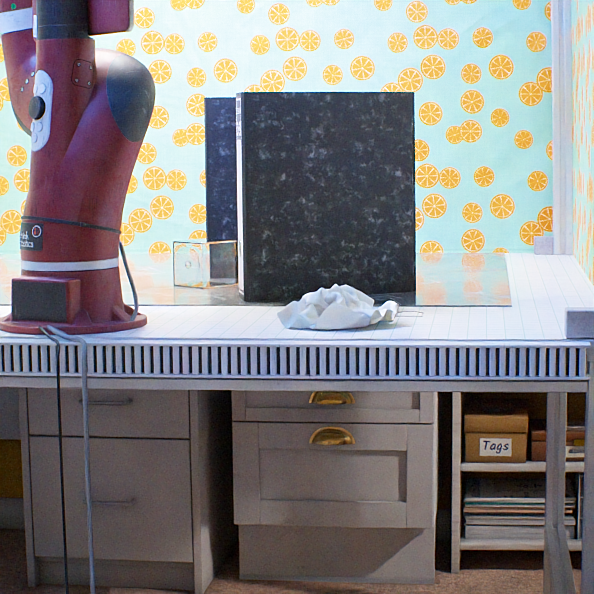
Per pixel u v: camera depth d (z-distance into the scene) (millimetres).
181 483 3452
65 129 2038
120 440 3461
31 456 3497
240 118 2325
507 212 3192
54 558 3539
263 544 3583
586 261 2708
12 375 2030
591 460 1938
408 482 3451
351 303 2071
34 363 1977
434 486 3482
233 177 2694
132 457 3462
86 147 2036
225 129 2683
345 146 2373
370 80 3198
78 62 2041
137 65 2106
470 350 1902
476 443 3594
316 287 2383
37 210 2048
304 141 2347
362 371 1922
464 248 3213
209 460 3559
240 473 3504
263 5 3209
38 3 2047
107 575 3541
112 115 2048
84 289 2047
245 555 3593
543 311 2200
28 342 1974
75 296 2036
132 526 3481
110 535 3491
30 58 2207
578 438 3577
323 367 1928
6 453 4056
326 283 2388
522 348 1893
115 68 2085
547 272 2776
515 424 3571
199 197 3273
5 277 2787
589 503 1944
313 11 3197
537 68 3150
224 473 3749
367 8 3181
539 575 3577
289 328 2053
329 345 1923
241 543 3591
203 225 3279
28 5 2196
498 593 3447
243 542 3590
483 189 3194
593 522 1946
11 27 2210
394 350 1914
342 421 3457
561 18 3102
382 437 3448
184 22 3234
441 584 3529
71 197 2032
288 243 2357
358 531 3547
